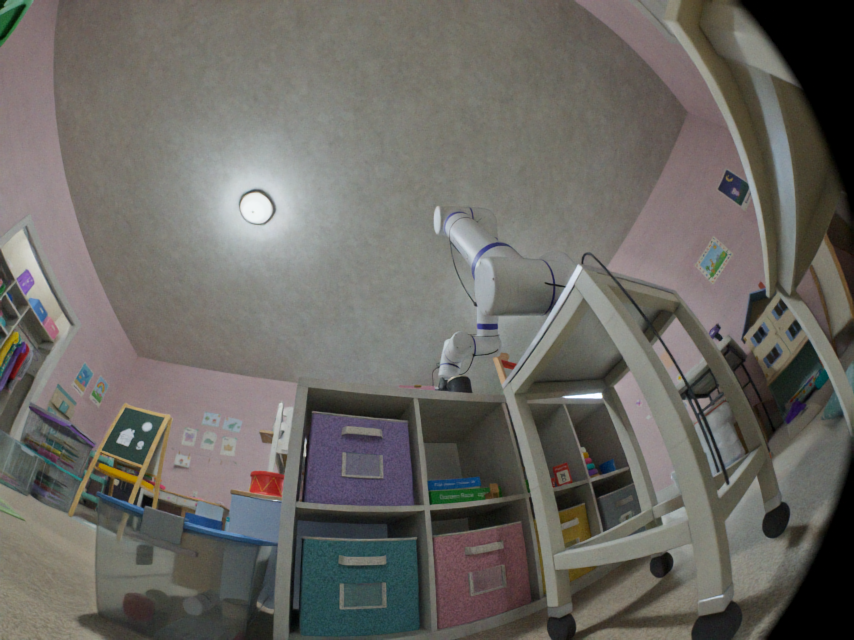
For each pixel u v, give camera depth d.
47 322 2.117
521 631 0.347
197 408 3.803
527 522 0.656
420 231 2.595
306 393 0.823
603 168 1.857
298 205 2.384
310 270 2.931
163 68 1.239
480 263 0.698
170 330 3.586
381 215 2.477
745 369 0.804
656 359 0.251
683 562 0.230
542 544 0.395
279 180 2.192
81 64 0.846
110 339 3.235
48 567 0.225
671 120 1.169
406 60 1.445
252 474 1.129
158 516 0.367
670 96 0.975
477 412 0.990
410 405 0.912
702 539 0.096
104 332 3.072
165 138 1.732
